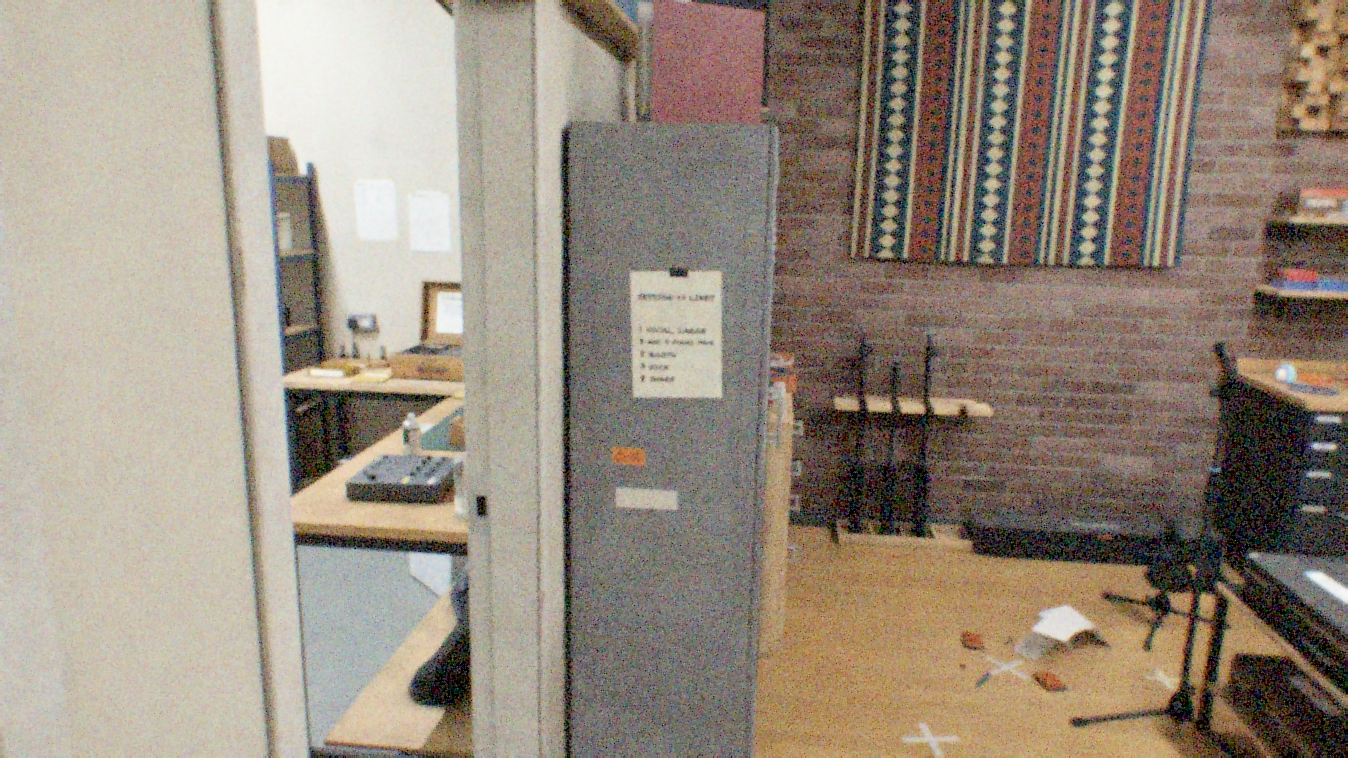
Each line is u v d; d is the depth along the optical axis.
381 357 4.641
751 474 2.206
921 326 4.494
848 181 4.392
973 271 4.413
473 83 1.857
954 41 4.178
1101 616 3.799
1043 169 4.259
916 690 3.207
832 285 4.498
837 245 4.459
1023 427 4.535
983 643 3.517
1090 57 4.137
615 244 2.130
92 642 0.698
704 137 2.060
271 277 0.899
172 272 0.772
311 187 4.631
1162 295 4.339
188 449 0.803
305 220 4.721
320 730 2.903
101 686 0.709
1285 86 4.092
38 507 0.624
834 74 4.301
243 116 0.841
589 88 2.387
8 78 0.601
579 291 2.162
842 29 4.259
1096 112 4.183
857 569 4.217
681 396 2.186
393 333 4.792
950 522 4.657
